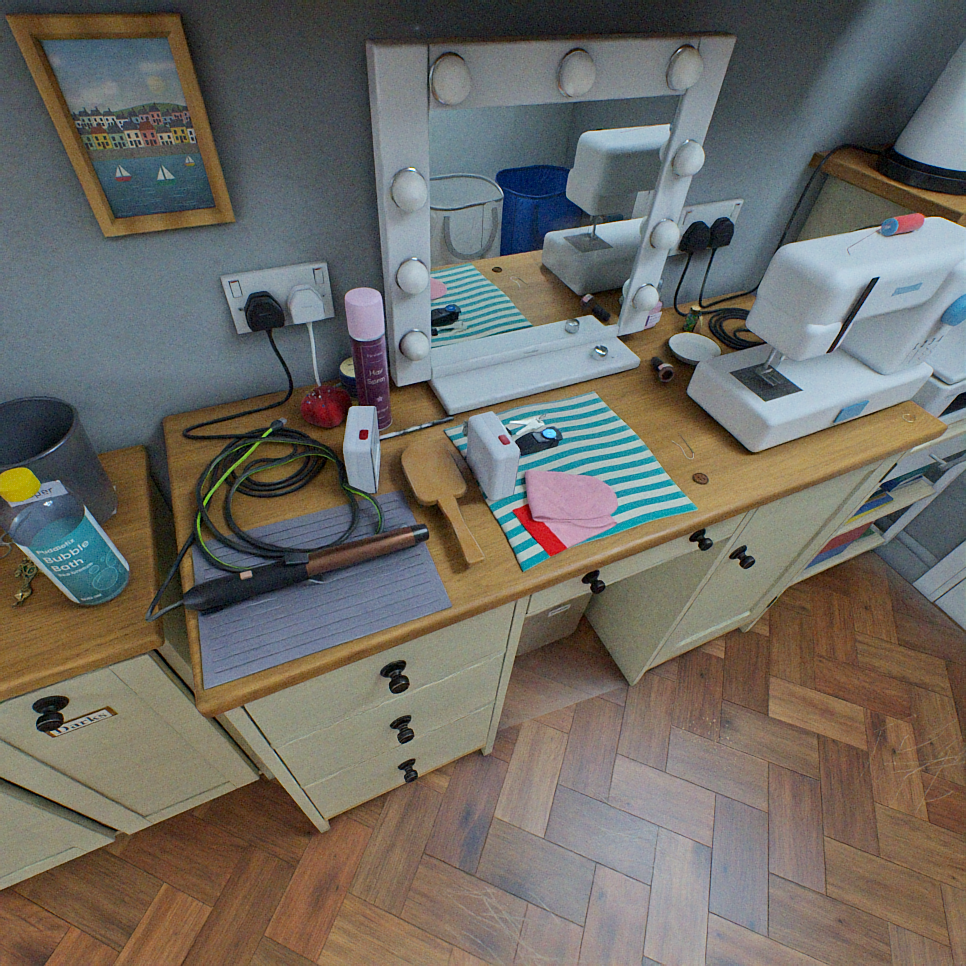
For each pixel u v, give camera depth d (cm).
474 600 65.6
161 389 82.0
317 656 59.9
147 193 63.7
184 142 61.8
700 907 108.2
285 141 66.5
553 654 142.6
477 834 114.8
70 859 101.6
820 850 115.8
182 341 78.3
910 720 135.4
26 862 95.9
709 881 111.2
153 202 64.5
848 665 144.5
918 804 122.7
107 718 75.5
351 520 72.3
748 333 109.4
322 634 61.3
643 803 120.2
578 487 77.0
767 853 115.0
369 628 62.2
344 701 72.7
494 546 71.1
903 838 118.0
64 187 60.9
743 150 95.6
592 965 101.6
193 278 73.0
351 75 64.6
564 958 102.1
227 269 74.0
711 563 97.1
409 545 67.7
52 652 62.9
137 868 108.1
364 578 66.4
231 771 104.0
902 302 76.4
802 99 93.3
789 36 84.2
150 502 79.7
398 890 107.8
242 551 68.4
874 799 123.0
